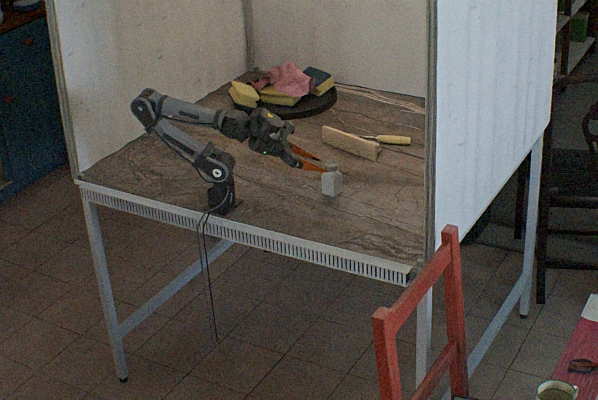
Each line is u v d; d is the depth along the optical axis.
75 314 3.588
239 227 2.568
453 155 2.338
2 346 3.384
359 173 2.851
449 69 2.197
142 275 3.851
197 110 2.541
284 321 3.560
